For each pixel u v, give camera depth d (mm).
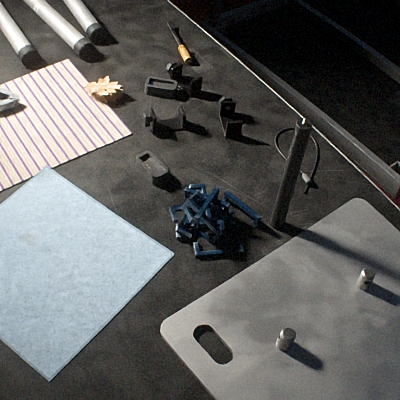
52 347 1186
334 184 1526
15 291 1260
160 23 1913
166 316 1257
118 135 1572
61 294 1267
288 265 1349
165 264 1339
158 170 1481
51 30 1857
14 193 1428
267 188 1500
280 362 1196
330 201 1490
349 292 1313
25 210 1399
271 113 1675
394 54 2943
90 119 1603
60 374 1153
